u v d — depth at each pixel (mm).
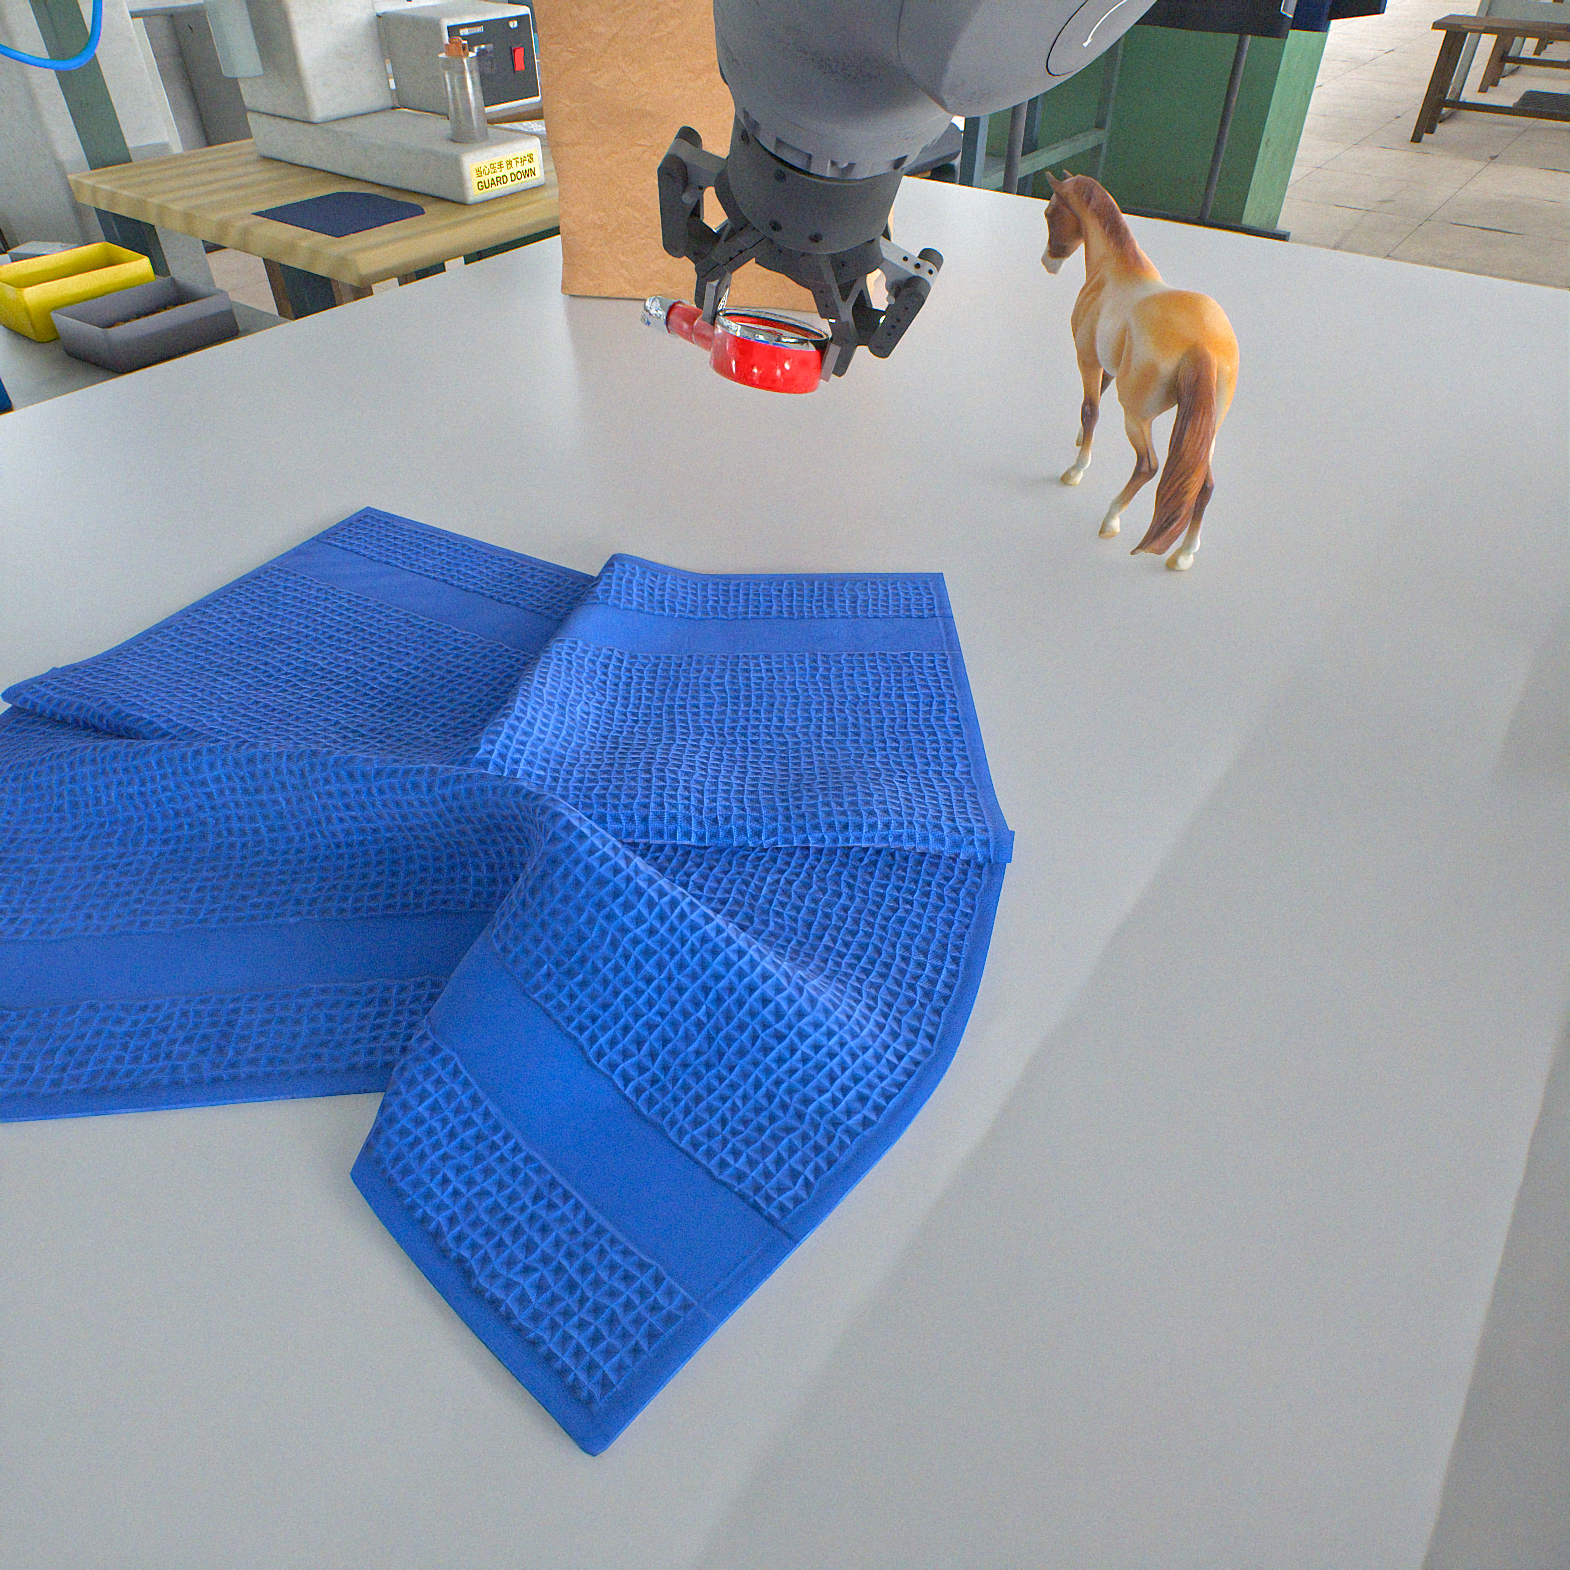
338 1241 313
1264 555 603
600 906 360
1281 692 509
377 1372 287
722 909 405
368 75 1334
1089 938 398
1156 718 494
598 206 871
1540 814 448
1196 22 2730
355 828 418
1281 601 568
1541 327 869
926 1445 275
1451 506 646
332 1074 352
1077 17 315
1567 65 5784
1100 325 579
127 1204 321
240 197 1256
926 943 393
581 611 535
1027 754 475
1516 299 919
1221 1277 306
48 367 1034
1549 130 5260
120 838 430
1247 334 856
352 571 583
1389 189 4434
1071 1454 273
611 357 817
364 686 507
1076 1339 294
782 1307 300
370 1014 369
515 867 408
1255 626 550
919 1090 347
